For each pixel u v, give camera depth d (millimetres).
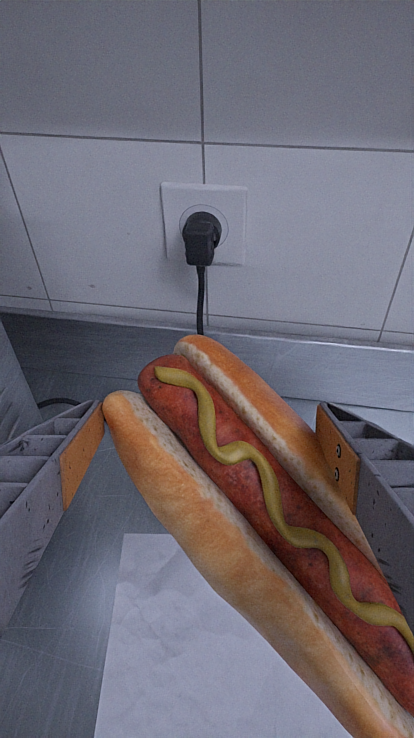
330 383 597
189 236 471
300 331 586
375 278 516
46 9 395
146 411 184
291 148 437
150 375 183
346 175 446
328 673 149
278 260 521
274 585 156
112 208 511
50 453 151
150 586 475
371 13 361
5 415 467
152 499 178
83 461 160
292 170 451
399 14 358
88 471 564
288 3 365
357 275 518
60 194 510
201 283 520
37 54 419
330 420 169
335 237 491
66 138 467
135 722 403
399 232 476
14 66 429
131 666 430
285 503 165
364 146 425
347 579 154
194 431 175
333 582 154
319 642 150
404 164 430
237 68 400
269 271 533
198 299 530
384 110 403
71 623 455
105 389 649
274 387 620
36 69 428
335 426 163
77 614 460
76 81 429
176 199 483
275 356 581
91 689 420
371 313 549
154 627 450
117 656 435
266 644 438
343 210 469
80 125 455
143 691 417
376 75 387
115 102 435
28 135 471
